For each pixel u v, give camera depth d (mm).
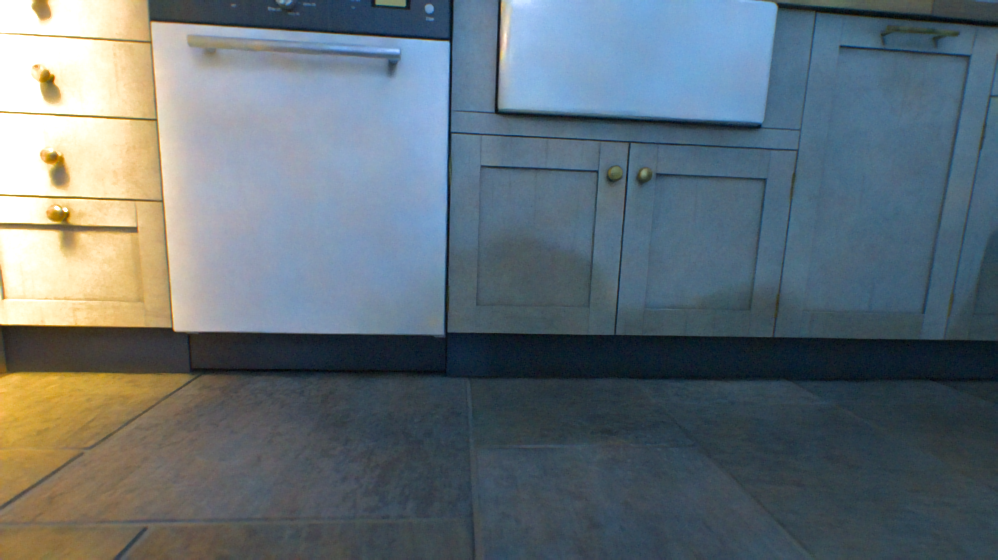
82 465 809
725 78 1135
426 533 676
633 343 1326
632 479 831
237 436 927
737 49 1126
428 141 1126
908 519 748
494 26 1108
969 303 1323
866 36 1181
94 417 981
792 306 1282
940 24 1191
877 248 1283
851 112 1217
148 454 851
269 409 1049
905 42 1191
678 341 1336
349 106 1099
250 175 1106
